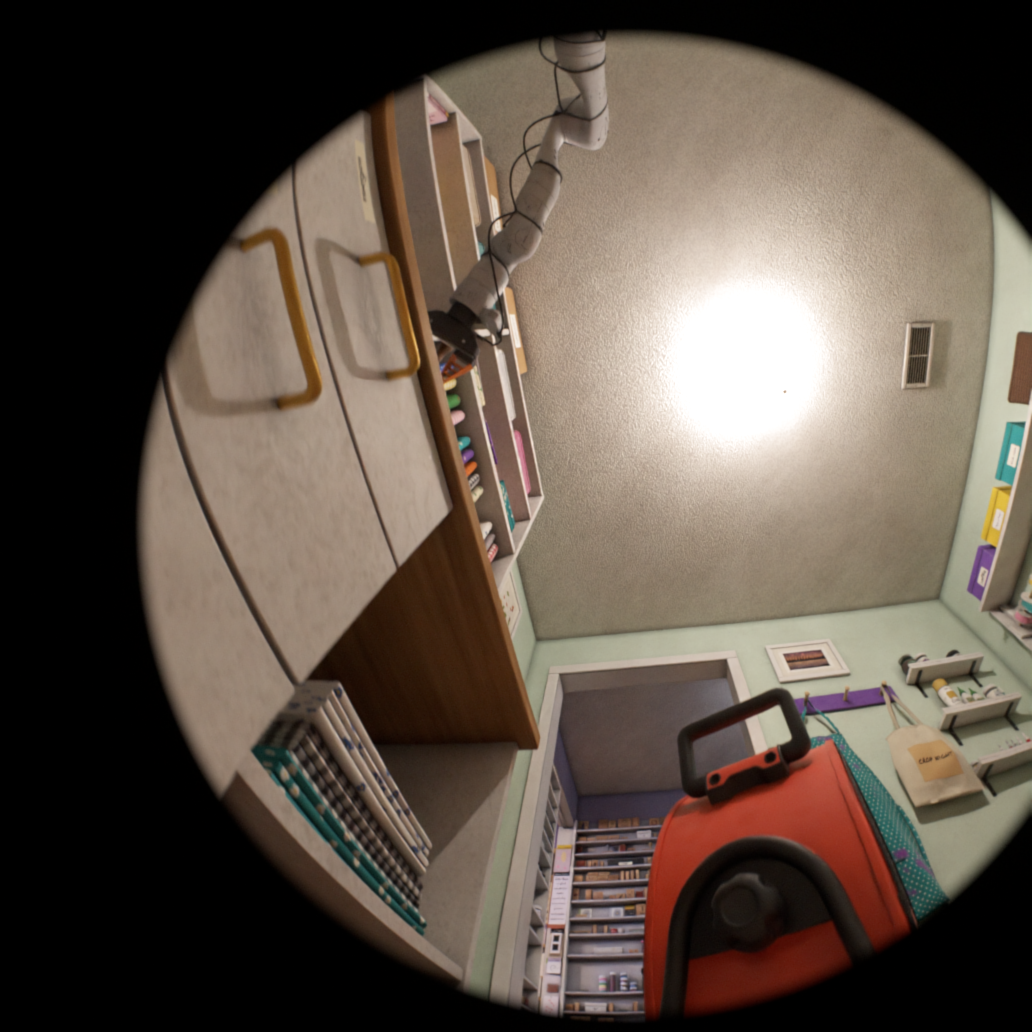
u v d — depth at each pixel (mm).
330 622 304
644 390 1941
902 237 1660
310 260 298
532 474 1857
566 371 1901
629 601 2429
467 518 561
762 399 1963
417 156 931
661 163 1558
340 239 335
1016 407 1737
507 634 662
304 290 293
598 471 2100
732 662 2203
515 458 1559
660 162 1556
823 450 2069
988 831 1238
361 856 357
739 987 278
